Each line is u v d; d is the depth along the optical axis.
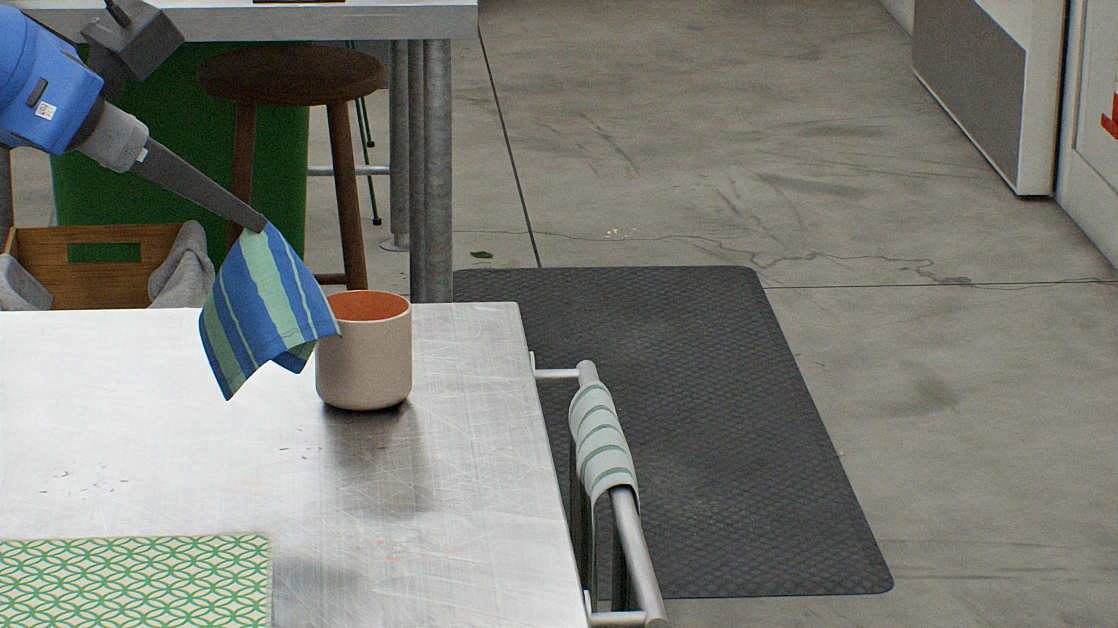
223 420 2.174
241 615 1.831
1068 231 5.564
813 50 6.996
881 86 6.657
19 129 1.865
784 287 5.209
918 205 5.724
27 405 2.200
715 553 4.024
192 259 3.962
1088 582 3.965
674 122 6.323
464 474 2.074
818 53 6.966
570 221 5.591
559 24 7.237
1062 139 5.701
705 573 3.958
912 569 4.001
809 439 4.453
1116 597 3.918
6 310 3.789
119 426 2.159
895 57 6.935
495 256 5.369
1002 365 4.818
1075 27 5.587
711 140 6.181
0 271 3.895
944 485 4.301
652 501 4.205
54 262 4.133
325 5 3.472
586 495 2.155
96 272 4.145
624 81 6.675
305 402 2.213
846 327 4.998
